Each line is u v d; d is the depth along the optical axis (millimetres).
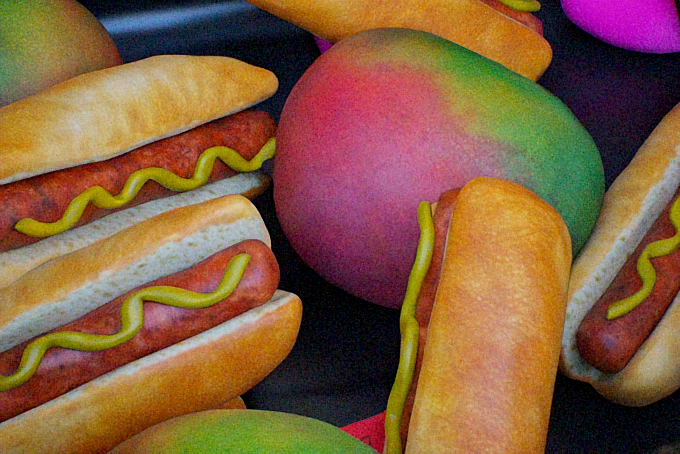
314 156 581
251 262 521
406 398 515
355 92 579
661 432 595
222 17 719
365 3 616
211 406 533
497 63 598
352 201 574
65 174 549
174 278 524
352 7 615
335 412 600
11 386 517
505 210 502
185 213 530
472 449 485
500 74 589
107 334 520
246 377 528
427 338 502
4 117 540
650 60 709
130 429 525
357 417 598
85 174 554
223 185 614
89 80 569
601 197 592
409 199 569
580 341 575
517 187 514
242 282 519
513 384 490
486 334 492
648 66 706
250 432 434
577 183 581
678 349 570
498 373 489
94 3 710
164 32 716
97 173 558
